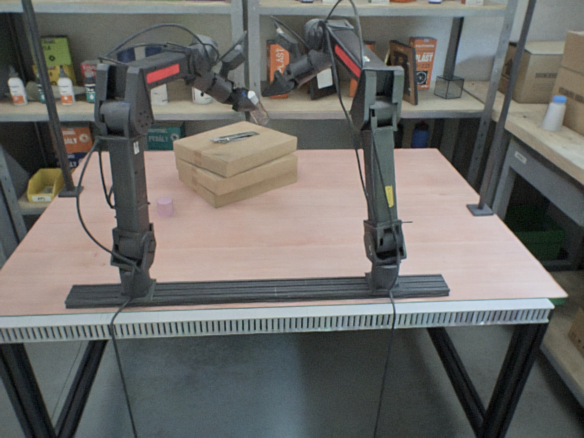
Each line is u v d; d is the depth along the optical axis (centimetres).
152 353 190.8
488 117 183.1
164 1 157.1
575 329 171.1
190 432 160.7
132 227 94.3
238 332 101.2
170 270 112.5
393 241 100.3
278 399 173.0
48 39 182.0
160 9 154.9
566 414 169.9
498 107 184.1
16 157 195.7
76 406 142.5
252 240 124.4
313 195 147.0
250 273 112.1
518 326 117.2
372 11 160.7
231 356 190.3
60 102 178.4
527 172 168.9
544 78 184.0
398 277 109.0
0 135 183.5
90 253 117.8
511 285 110.1
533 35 212.6
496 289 108.8
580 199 142.2
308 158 171.9
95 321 97.5
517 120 170.9
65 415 139.9
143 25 197.0
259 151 138.8
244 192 142.3
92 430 160.6
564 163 142.6
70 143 203.9
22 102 173.6
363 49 99.3
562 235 223.6
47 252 117.8
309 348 194.9
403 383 180.4
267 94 121.4
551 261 227.7
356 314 101.0
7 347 103.8
